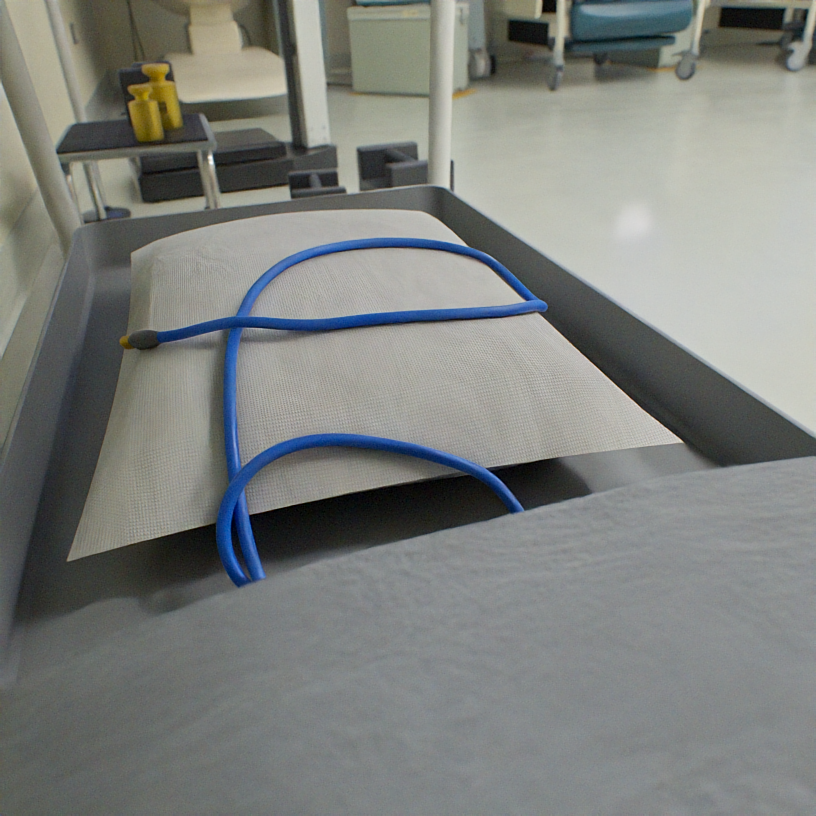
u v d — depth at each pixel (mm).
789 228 1466
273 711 183
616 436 424
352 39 3404
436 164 985
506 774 163
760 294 1178
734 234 1447
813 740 166
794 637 192
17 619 378
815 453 401
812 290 1184
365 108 3091
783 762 162
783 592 208
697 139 2263
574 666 188
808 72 3550
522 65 4336
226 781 169
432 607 213
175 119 1381
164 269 599
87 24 3382
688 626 198
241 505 375
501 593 215
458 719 177
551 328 490
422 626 206
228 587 395
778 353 996
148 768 174
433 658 195
